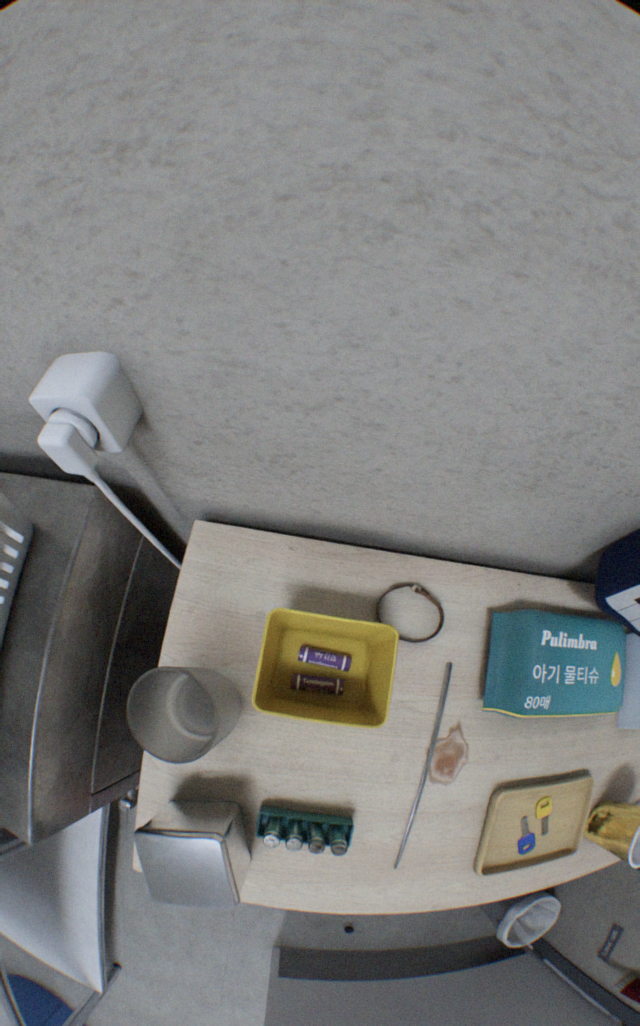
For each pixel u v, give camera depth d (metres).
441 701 0.310
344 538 0.396
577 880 0.585
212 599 0.343
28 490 0.271
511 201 0.074
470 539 0.343
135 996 0.424
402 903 0.222
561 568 0.373
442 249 0.102
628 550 0.253
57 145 0.052
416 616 0.345
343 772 0.285
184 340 0.167
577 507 0.247
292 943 0.705
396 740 0.298
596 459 0.189
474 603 0.352
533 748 0.290
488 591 0.357
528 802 0.262
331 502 0.321
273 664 0.310
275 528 0.402
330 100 0.053
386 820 0.265
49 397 0.162
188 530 0.460
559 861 0.227
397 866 0.243
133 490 0.365
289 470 0.282
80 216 0.090
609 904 0.388
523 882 0.220
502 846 0.242
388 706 0.235
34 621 0.226
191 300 0.142
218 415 0.227
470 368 0.156
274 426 0.231
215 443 0.260
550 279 0.098
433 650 0.333
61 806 0.204
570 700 0.264
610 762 0.274
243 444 0.256
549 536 0.304
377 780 0.282
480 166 0.066
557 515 0.266
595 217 0.065
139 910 0.708
